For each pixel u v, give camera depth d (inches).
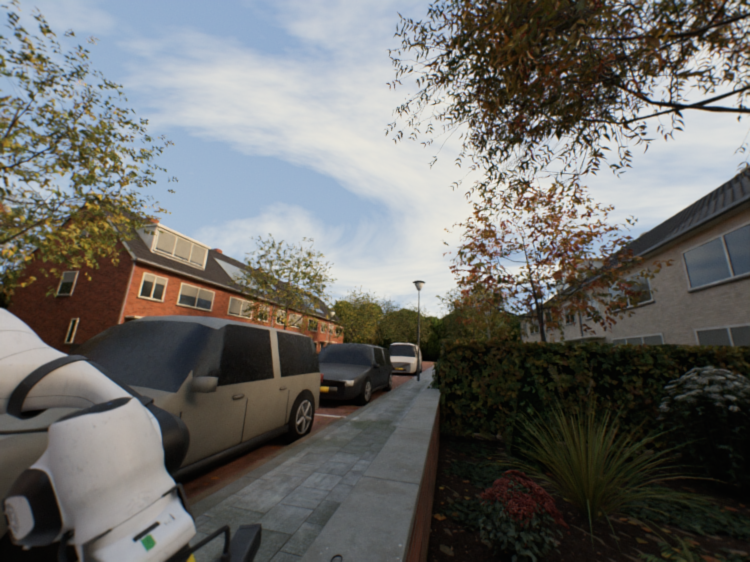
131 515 11.28
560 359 143.64
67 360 16.93
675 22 79.80
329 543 29.40
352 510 35.79
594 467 83.27
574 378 140.04
